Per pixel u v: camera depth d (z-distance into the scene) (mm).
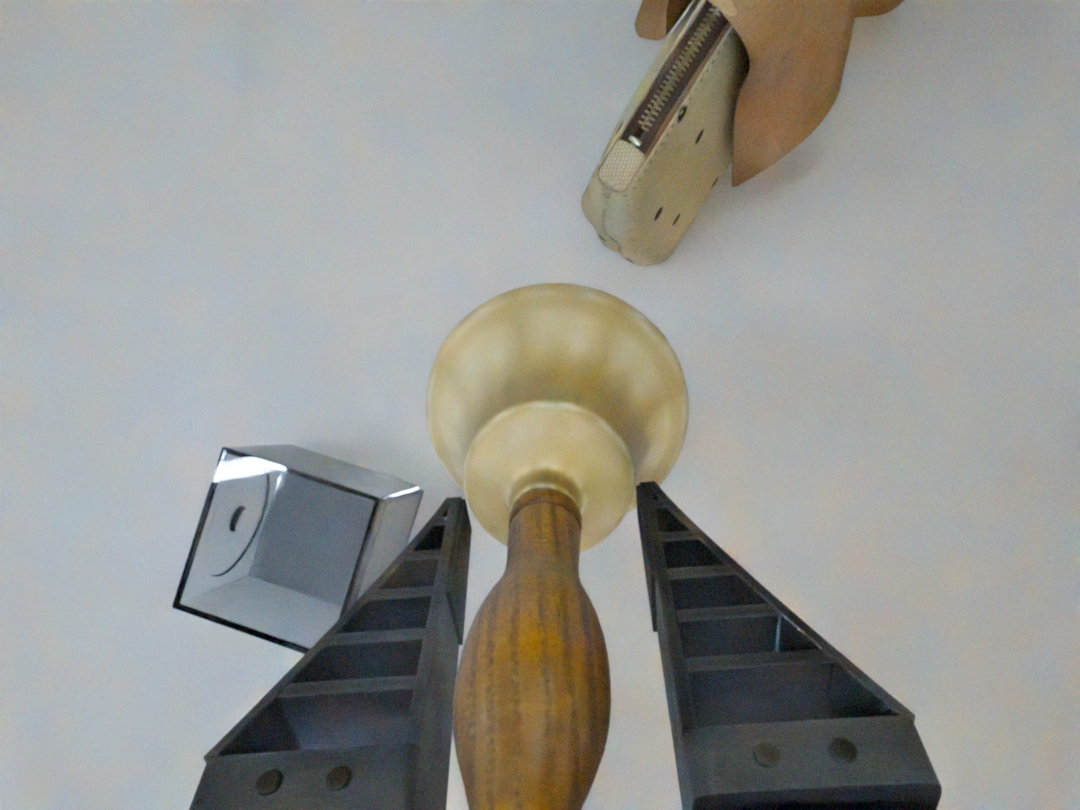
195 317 440
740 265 417
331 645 166
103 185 447
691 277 418
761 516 412
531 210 426
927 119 411
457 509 204
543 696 114
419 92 433
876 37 414
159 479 439
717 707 157
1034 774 397
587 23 427
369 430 430
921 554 405
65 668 440
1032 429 402
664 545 185
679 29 289
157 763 435
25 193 451
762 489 412
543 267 425
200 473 437
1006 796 398
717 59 264
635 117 260
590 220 316
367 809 133
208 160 442
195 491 437
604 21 426
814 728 136
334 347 433
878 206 412
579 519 179
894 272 410
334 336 433
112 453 442
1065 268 403
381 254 433
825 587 408
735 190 418
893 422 408
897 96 412
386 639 166
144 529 439
